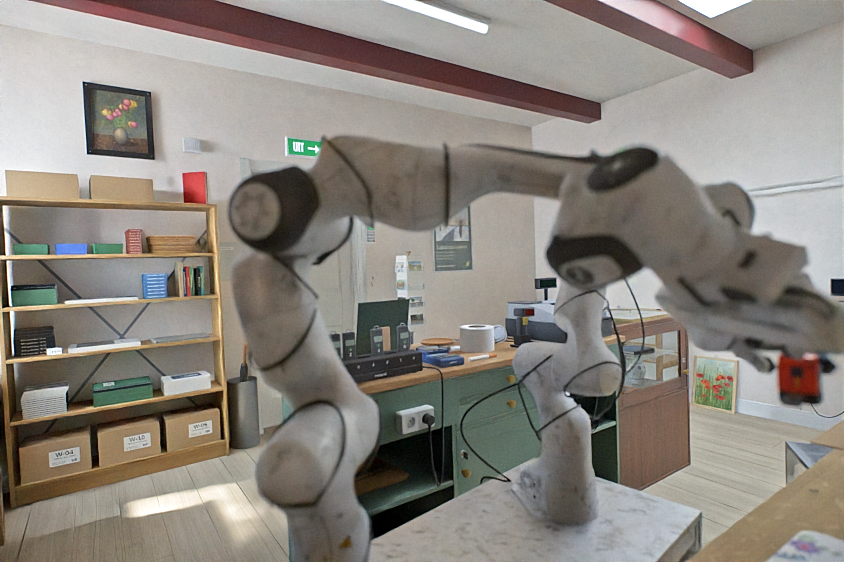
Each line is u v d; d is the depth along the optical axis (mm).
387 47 3408
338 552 632
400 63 3471
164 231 3439
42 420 2806
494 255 5276
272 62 3604
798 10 3125
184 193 3387
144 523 2517
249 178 583
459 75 3784
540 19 3115
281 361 621
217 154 3639
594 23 3195
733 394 3885
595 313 1099
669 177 443
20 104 2982
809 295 442
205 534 2388
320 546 626
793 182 3526
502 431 1955
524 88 4202
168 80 3447
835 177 3326
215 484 2950
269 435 3795
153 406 3408
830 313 441
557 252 536
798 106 3494
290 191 572
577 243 515
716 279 470
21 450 2775
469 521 1074
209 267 3561
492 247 5258
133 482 3023
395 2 2712
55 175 2854
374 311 2039
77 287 3153
